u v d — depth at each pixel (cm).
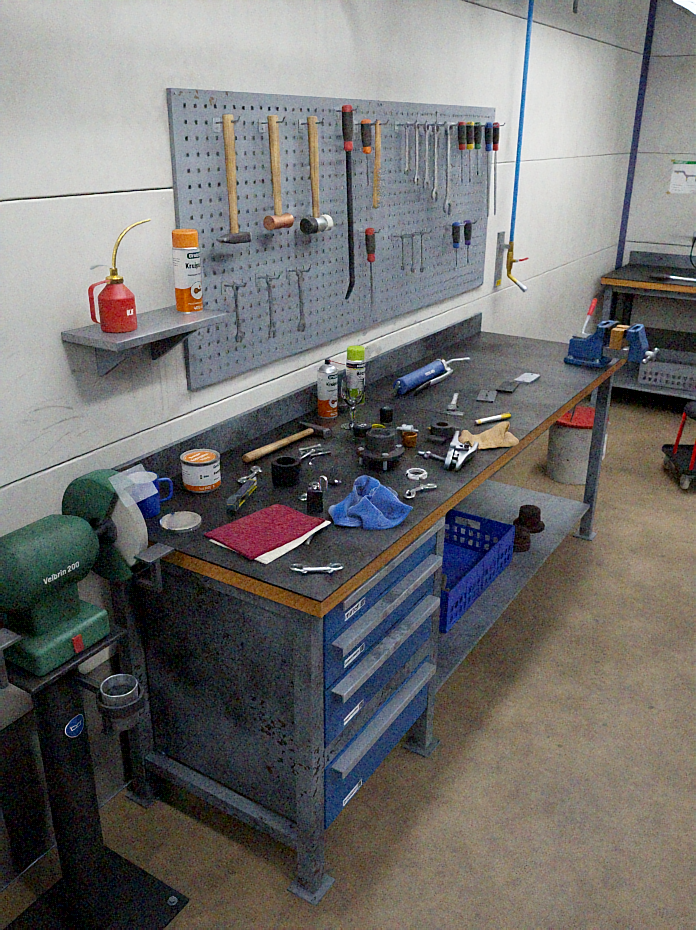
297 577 174.7
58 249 179.4
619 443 502.9
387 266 301.0
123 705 155.3
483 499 383.0
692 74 532.8
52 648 156.1
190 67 200.9
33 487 187.3
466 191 344.3
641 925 198.5
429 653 238.7
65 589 161.0
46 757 172.9
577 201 477.3
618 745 256.4
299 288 249.1
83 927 191.4
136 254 198.8
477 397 290.0
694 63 530.3
